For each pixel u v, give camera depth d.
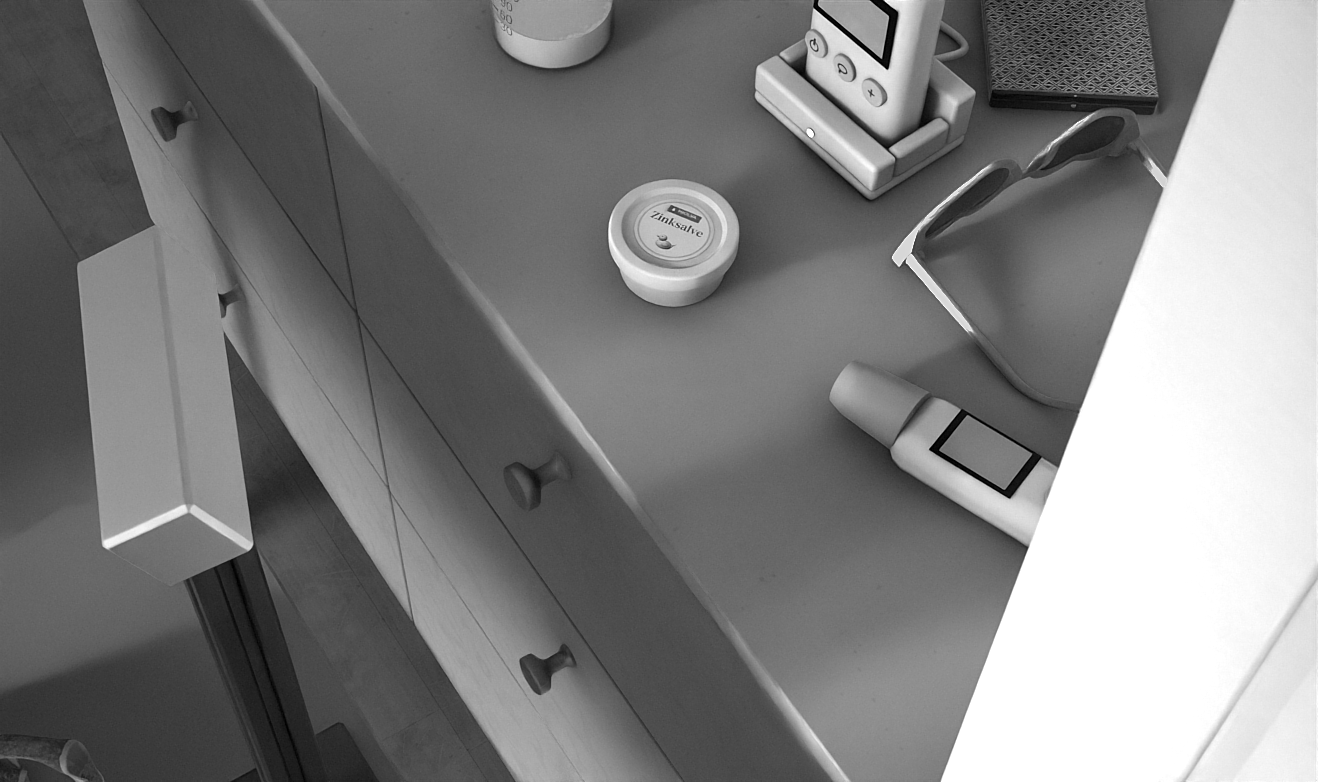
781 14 1.024
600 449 0.862
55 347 0.849
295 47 1.001
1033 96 0.981
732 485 0.853
